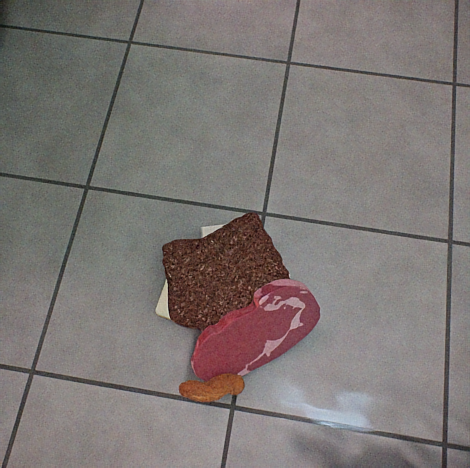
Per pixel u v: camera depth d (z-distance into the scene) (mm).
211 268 660
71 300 720
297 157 793
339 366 684
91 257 741
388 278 725
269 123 815
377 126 811
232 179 782
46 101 835
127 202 771
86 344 698
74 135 812
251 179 781
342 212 761
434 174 780
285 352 691
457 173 780
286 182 779
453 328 699
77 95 838
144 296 720
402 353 689
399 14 887
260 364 671
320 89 836
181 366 687
